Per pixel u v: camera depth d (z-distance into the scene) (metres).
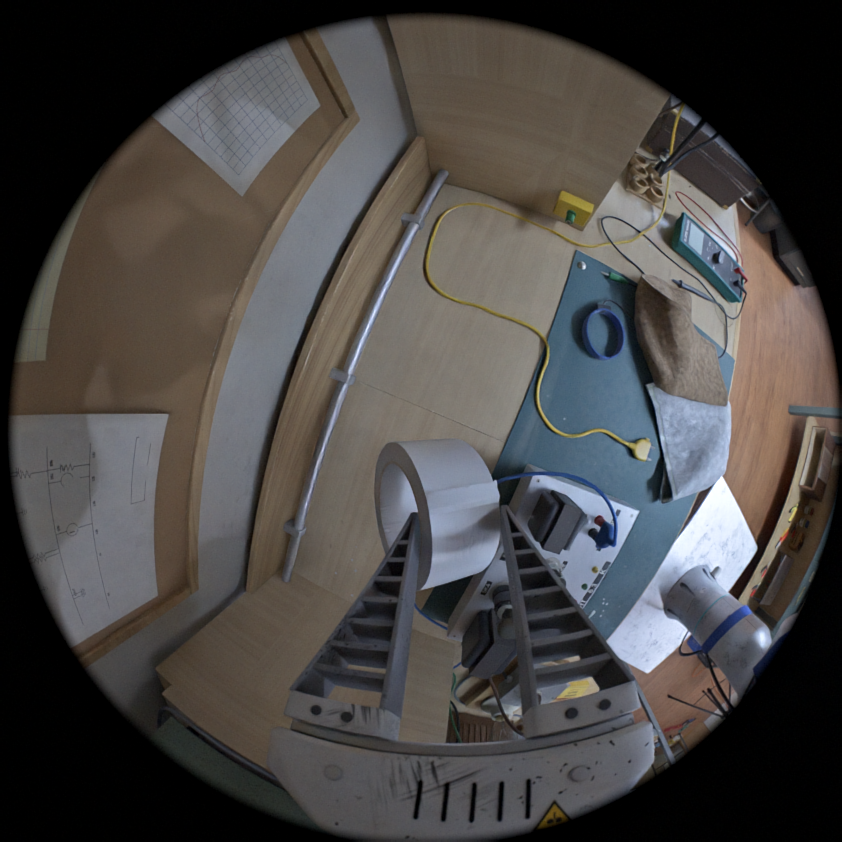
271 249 0.197
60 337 0.062
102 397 0.105
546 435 0.388
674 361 0.311
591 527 0.337
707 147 0.174
